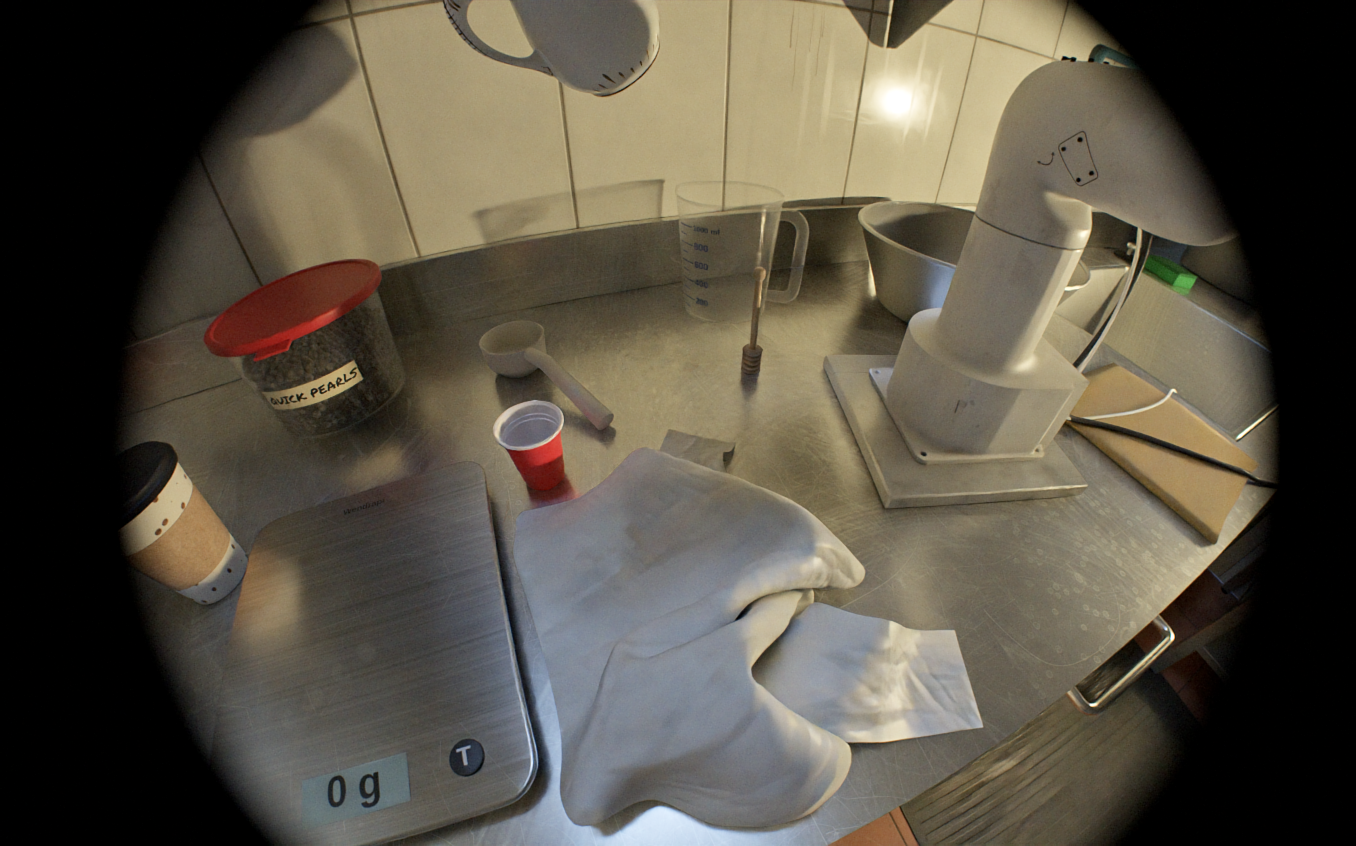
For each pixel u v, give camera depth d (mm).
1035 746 860
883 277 527
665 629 203
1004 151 237
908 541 309
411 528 285
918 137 594
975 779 824
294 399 343
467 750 188
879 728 206
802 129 540
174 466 215
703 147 519
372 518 290
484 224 493
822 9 440
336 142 374
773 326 528
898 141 590
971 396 311
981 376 304
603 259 557
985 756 859
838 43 473
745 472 358
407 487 311
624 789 161
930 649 247
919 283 473
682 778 166
